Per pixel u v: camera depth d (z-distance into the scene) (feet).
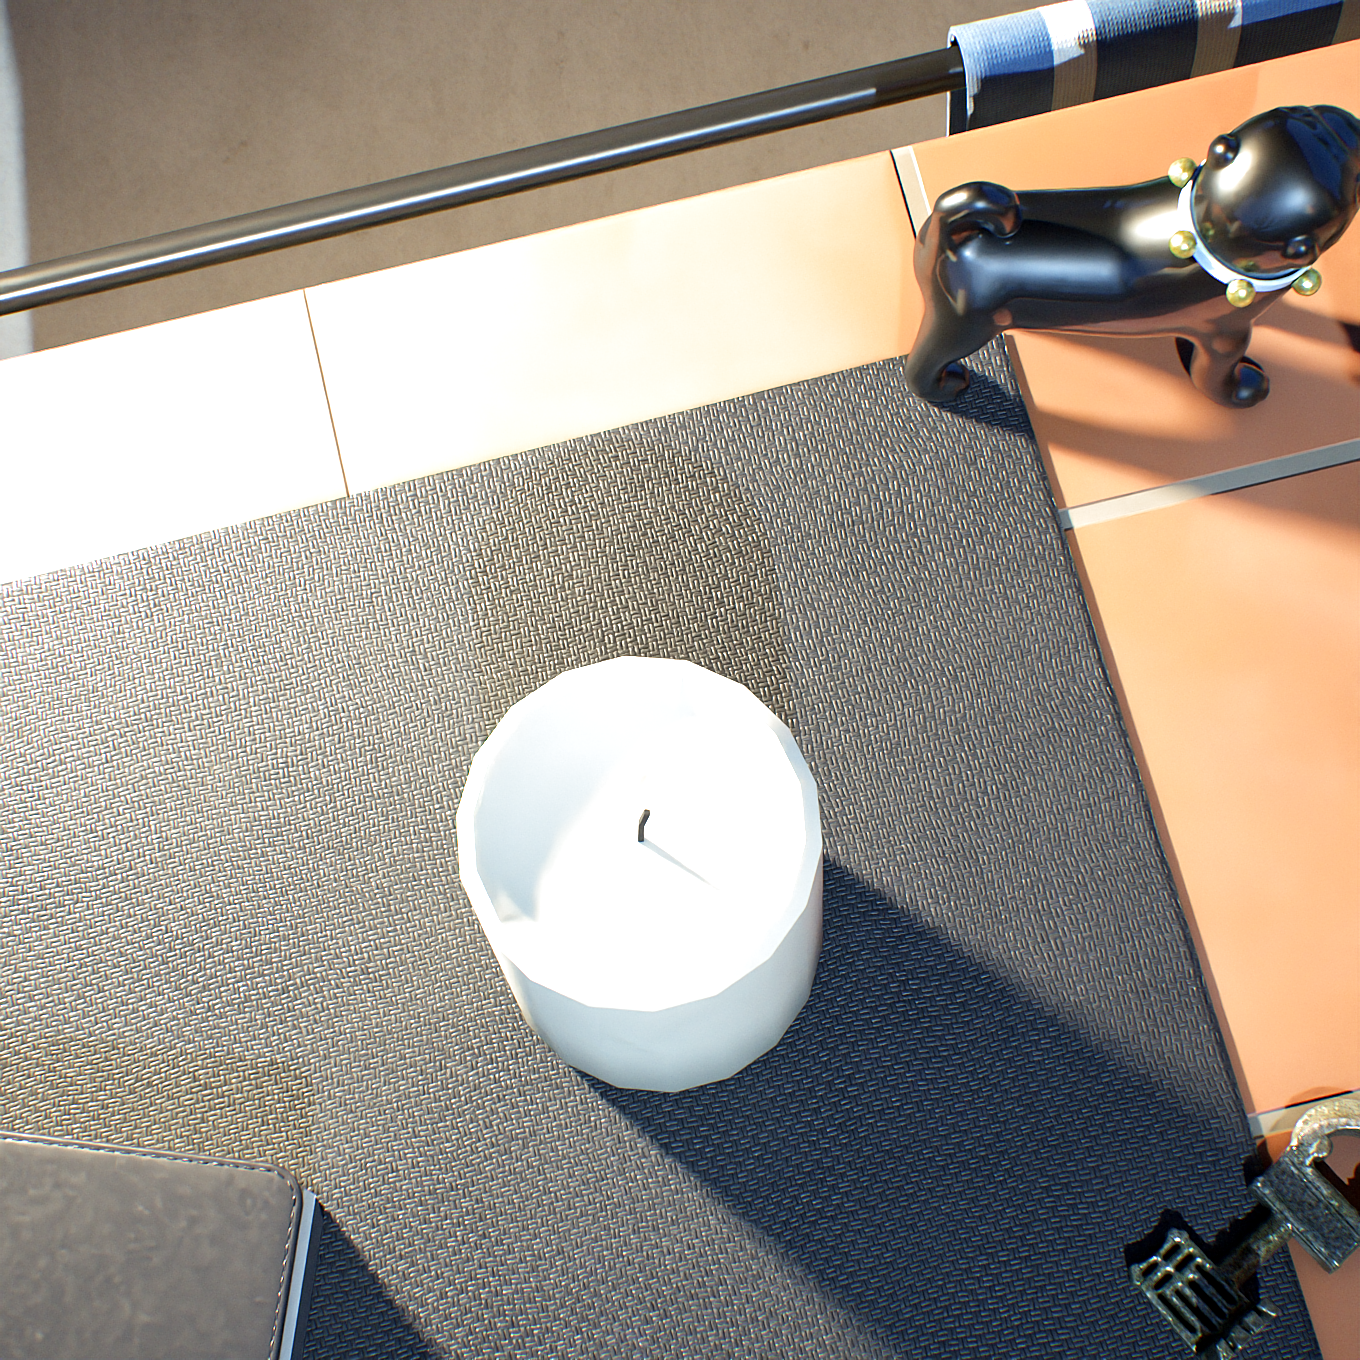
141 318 5.830
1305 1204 2.292
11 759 2.470
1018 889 2.395
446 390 2.551
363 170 5.897
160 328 2.582
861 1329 2.302
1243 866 2.396
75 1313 2.232
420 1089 2.373
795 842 2.083
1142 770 2.423
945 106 5.871
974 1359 2.291
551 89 5.927
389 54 5.968
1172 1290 2.280
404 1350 2.315
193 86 5.970
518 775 2.121
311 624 2.491
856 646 2.460
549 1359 2.308
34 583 2.514
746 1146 2.347
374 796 2.445
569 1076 2.370
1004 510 2.488
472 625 2.483
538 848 2.108
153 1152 2.265
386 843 2.433
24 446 2.556
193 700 2.477
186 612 2.499
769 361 2.543
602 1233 2.333
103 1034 2.400
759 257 2.571
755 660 2.461
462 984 2.396
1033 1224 2.318
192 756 2.463
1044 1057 2.355
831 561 2.483
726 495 2.504
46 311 5.845
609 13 5.968
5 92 5.989
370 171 5.896
